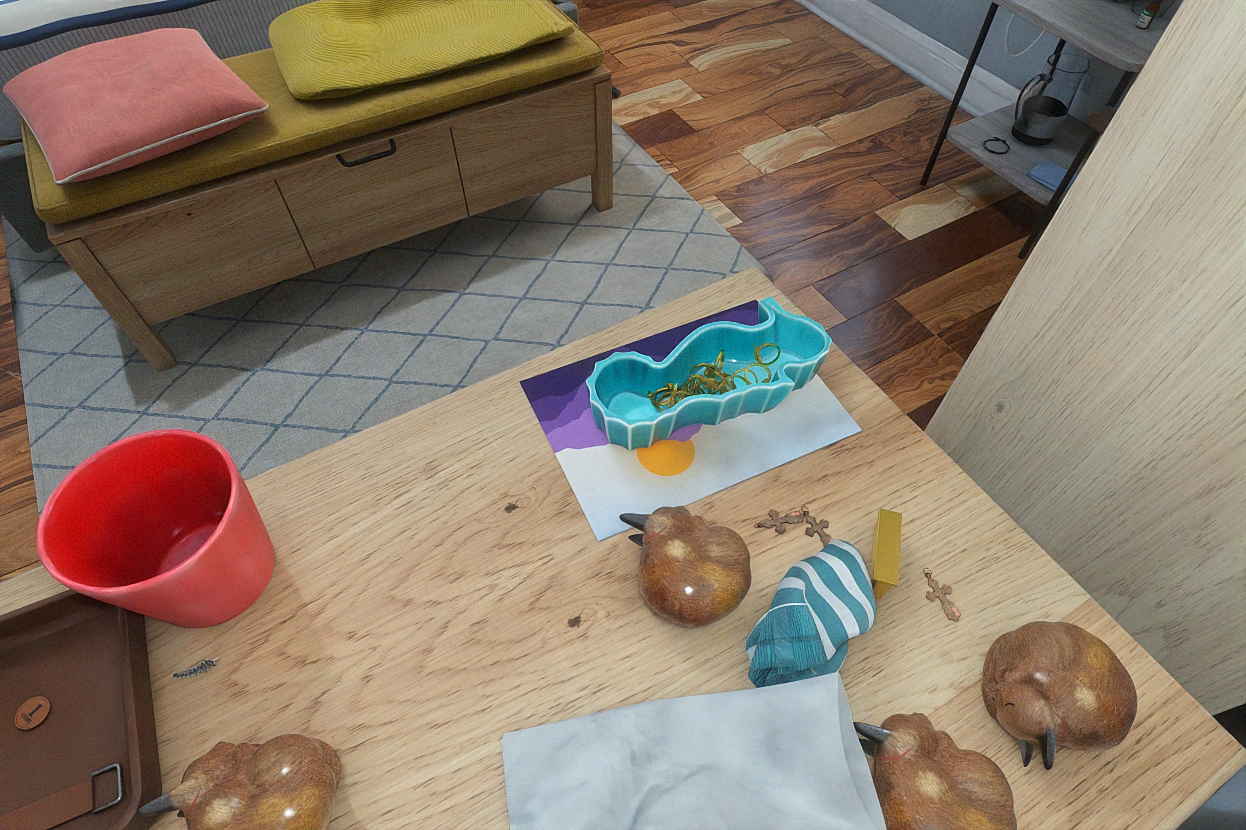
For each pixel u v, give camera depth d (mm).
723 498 522
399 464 537
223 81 1402
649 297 1857
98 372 1692
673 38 2667
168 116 1359
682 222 2036
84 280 1457
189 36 1532
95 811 394
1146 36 1576
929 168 2105
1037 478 612
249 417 1619
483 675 446
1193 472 489
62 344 1743
